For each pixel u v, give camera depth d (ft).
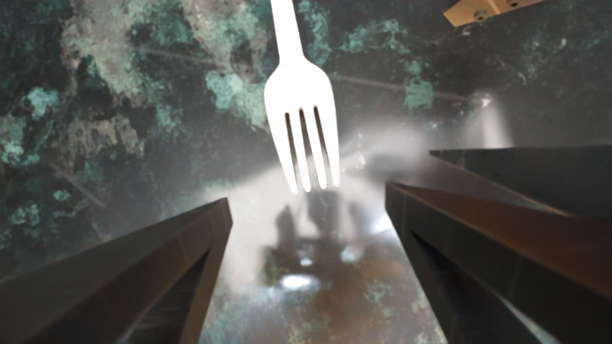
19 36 0.686
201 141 0.631
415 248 0.270
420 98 0.610
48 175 0.645
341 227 0.593
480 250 0.177
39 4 0.692
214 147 0.627
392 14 0.634
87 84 0.662
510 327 0.210
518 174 0.271
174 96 0.646
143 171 0.632
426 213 0.239
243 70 0.642
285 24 0.637
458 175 0.589
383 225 0.588
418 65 0.618
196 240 0.254
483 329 0.210
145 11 0.672
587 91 0.590
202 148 0.629
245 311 0.587
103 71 0.663
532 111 0.593
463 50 0.616
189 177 0.624
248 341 0.580
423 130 0.603
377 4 0.639
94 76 0.663
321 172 0.590
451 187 0.587
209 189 0.618
